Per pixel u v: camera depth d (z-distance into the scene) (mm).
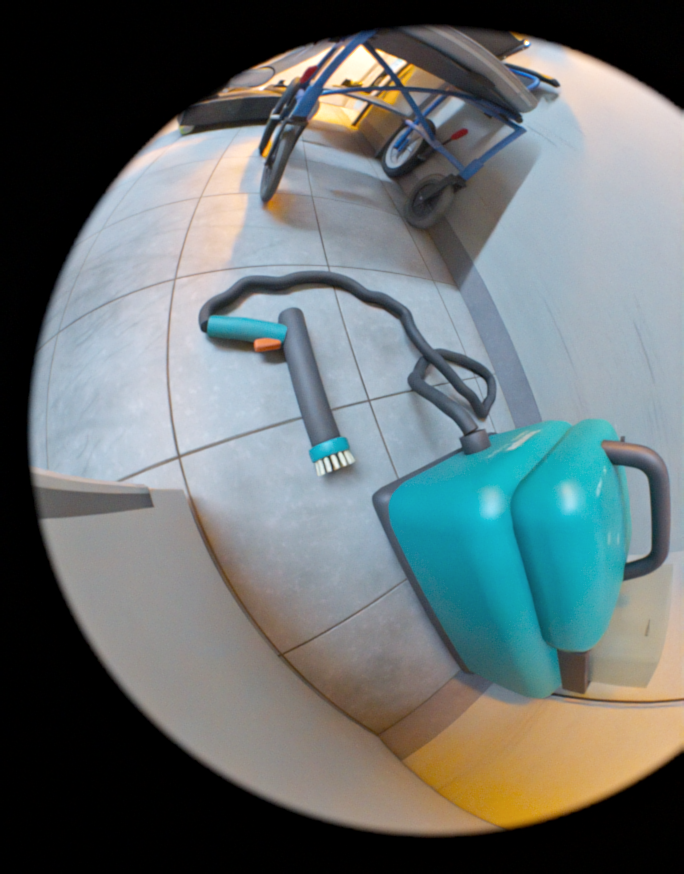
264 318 286
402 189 626
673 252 222
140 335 145
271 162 196
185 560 113
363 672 247
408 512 237
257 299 280
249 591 200
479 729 187
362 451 354
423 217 526
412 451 412
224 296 225
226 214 228
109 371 107
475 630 210
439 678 317
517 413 628
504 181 398
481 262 553
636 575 177
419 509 221
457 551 186
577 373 479
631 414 410
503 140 271
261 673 108
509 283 523
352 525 316
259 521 238
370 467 356
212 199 196
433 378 483
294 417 298
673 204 159
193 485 191
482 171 417
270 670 129
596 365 441
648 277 289
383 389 401
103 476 92
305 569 257
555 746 101
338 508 310
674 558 339
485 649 210
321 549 279
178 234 162
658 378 345
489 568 170
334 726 123
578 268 391
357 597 289
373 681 248
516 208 420
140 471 141
